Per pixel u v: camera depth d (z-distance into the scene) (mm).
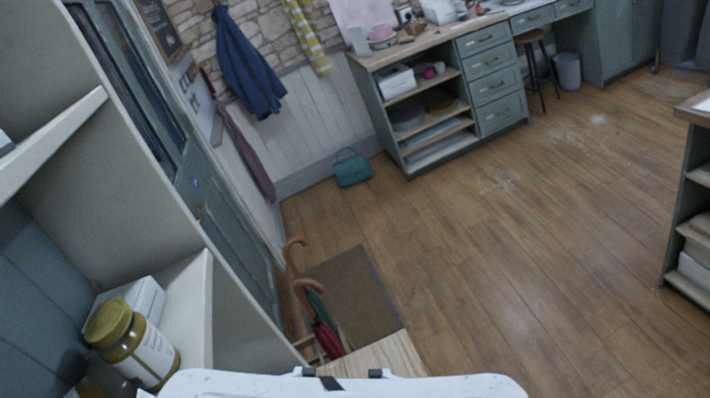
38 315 464
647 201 1910
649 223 1801
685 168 1147
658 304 1467
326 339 1303
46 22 417
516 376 1550
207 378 215
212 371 227
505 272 2011
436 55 2851
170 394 183
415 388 214
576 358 1480
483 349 1726
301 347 1564
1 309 415
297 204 3276
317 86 3043
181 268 618
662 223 1760
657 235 1724
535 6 2415
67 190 531
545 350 1581
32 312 456
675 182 1912
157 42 1927
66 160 510
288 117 3108
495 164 2723
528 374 1532
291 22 2699
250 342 767
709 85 2371
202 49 2734
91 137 506
